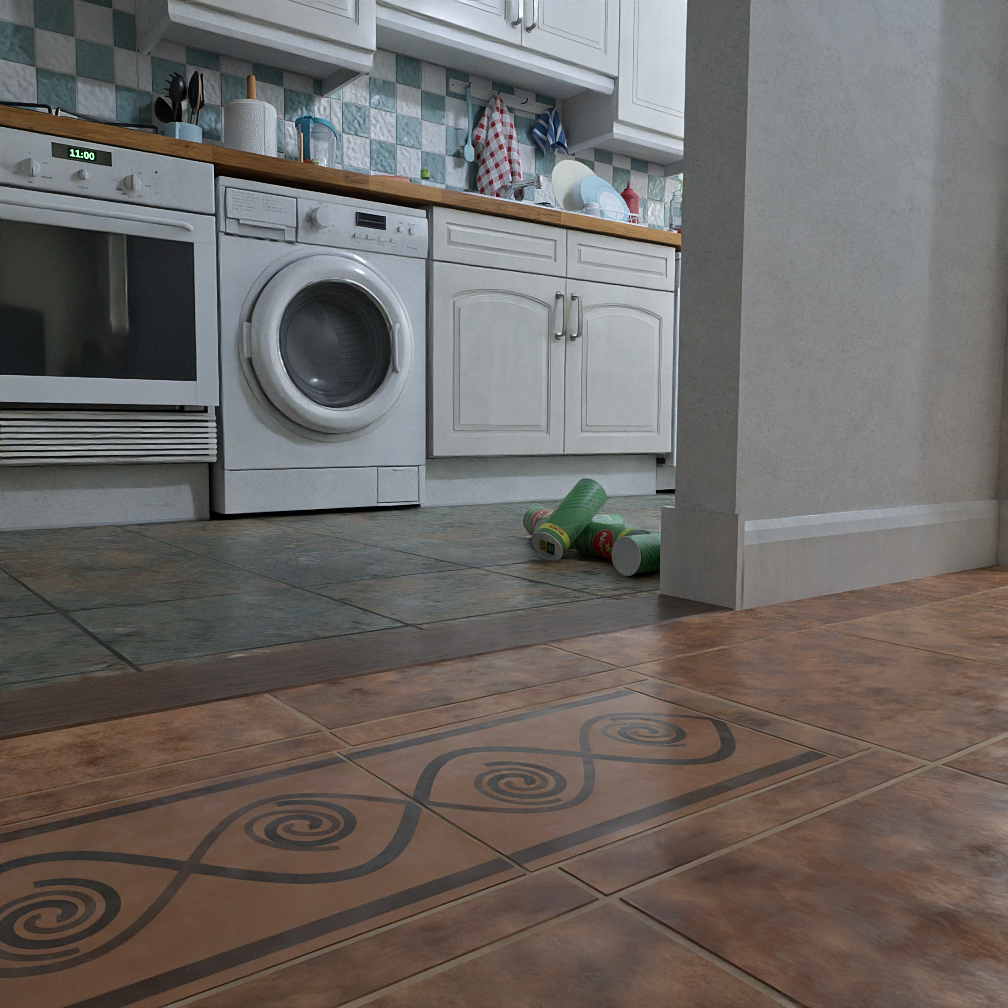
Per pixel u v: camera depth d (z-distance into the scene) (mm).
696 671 945
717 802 616
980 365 1635
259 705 820
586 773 666
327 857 534
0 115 1951
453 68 3308
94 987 410
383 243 2539
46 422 2074
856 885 506
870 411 1439
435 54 3184
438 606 1270
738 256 1236
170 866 522
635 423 3173
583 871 520
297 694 854
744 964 431
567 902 486
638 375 3164
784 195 1273
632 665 967
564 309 2898
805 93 1283
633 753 707
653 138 3539
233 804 607
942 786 646
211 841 553
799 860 534
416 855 537
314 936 452
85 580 1455
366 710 808
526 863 529
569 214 2901
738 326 1242
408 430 2644
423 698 845
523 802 614
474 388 2759
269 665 944
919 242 1486
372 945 444
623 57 3385
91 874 512
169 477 2309
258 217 2319
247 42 2599
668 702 841
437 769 671
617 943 448
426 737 740
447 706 824
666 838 562
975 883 509
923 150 1473
